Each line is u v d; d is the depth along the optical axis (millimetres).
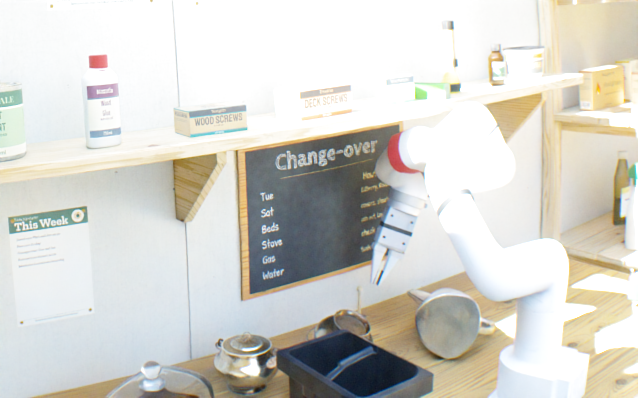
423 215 1527
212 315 1334
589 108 1610
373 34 1484
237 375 1130
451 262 1560
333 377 1046
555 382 890
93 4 1271
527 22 1673
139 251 1286
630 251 1470
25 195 1219
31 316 1213
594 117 1526
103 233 1264
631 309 1176
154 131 1260
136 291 1282
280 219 1381
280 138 1159
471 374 1084
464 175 1051
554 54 1649
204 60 1342
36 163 1027
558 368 917
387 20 1500
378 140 1471
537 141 1679
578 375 898
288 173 1389
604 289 1299
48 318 1224
